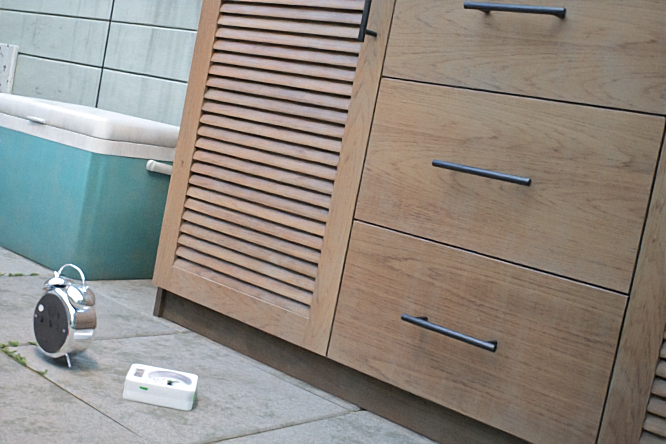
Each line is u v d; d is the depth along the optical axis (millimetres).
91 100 2843
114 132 2111
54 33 3014
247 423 1380
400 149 1507
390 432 1460
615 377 1236
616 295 1244
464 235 1413
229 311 1748
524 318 1334
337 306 1571
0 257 2218
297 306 1642
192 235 1854
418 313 1459
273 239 1697
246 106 1777
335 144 1609
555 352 1297
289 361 1677
